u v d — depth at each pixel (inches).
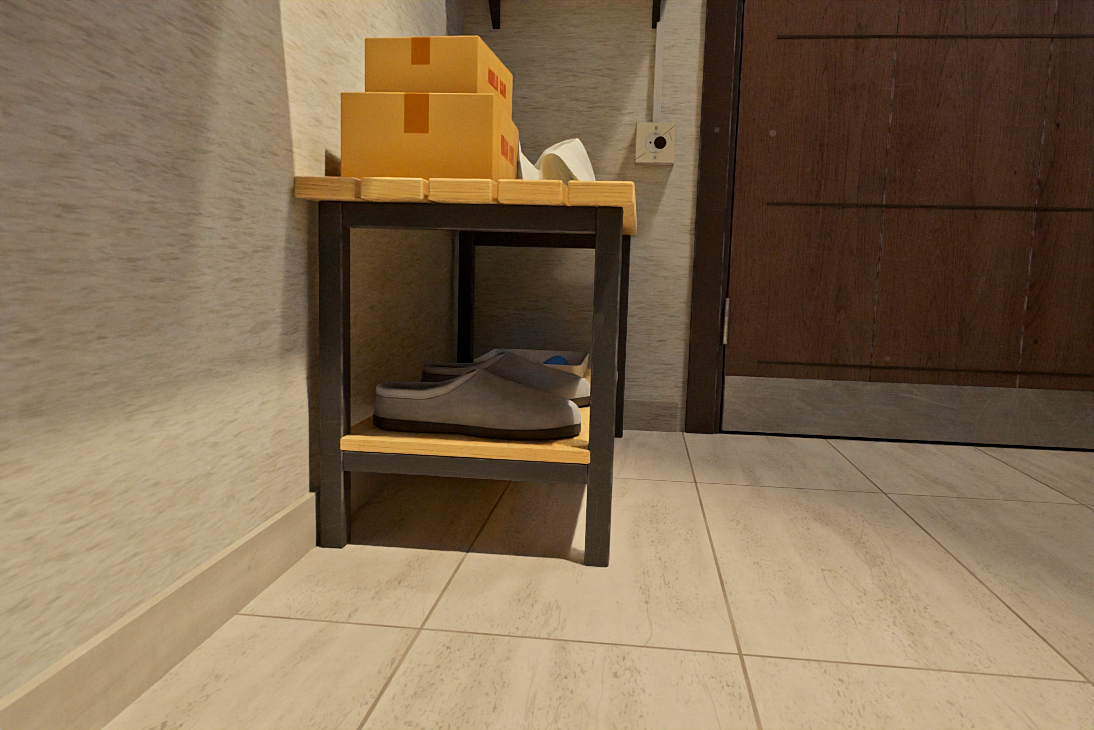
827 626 32.21
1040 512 48.90
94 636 23.93
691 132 67.15
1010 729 25.20
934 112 64.84
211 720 24.45
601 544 37.72
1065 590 36.67
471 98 36.03
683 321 69.10
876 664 29.17
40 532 21.55
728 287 68.44
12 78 19.95
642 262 68.90
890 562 39.62
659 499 49.35
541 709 25.58
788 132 66.31
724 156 66.59
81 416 22.96
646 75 67.02
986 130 64.56
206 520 29.99
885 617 33.21
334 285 37.70
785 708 26.05
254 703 25.45
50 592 22.02
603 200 34.26
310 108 37.71
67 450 22.45
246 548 32.40
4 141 19.79
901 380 67.64
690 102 66.87
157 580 27.02
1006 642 31.24
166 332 26.94
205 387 29.53
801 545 41.73
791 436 69.59
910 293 66.72
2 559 20.28
